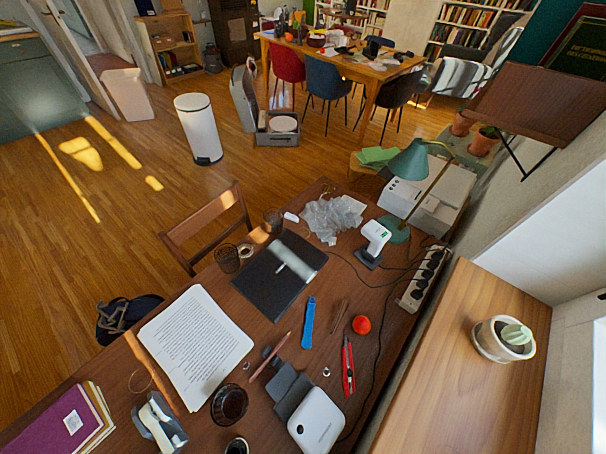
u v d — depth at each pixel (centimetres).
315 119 311.4
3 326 138.4
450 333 59.0
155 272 163.8
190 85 365.1
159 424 54.9
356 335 74.5
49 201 201.9
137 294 153.5
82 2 388.9
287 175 236.0
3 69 223.2
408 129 303.9
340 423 53.3
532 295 66.6
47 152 244.9
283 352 70.6
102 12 367.0
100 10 367.5
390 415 48.3
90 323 141.2
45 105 256.8
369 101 238.5
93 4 371.6
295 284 82.3
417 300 78.5
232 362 67.2
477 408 49.6
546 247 57.2
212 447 57.0
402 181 117.0
